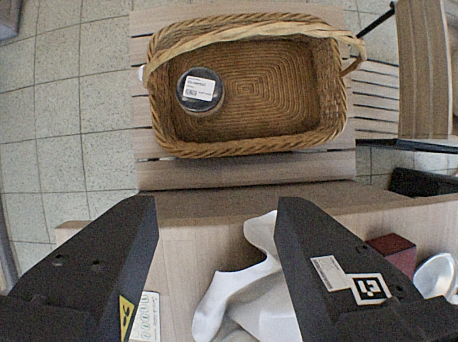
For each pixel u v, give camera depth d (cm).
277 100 59.5
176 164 61.6
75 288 6.4
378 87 107.4
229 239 30.6
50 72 116.1
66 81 116.8
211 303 24.9
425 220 30.6
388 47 115.5
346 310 5.9
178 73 58.7
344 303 6.2
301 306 7.9
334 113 54.0
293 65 58.8
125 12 113.3
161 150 61.2
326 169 62.0
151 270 31.0
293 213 10.6
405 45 55.2
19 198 123.3
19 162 121.1
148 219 10.8
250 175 62.0
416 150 111.2
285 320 26.0
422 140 55.1
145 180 62.0
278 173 62.0
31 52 114.5
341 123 51.3
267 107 59.7
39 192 123.0
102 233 9.0
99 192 123.1
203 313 26.3
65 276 6.8
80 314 5.0
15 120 118.5
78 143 120.3
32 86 116.7
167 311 31.7
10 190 122.8
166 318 31.8
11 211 124.1
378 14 113.4
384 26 114.2
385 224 30.6
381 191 47.2
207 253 30.7
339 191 50.7
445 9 49.2
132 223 9.7
